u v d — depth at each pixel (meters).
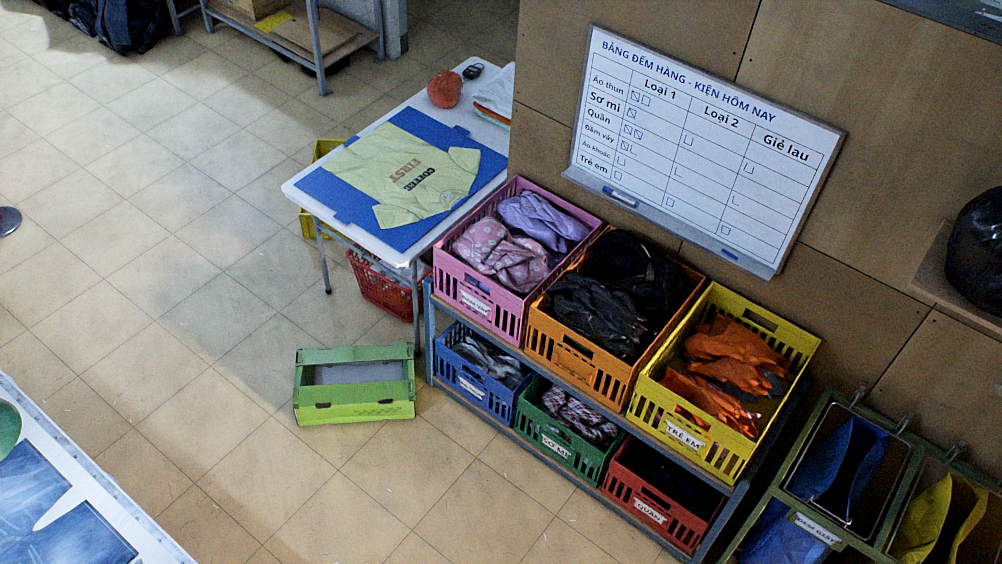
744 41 2.110
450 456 3.195
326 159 3.275
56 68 4.869
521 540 2.971
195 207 4.096
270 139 4.491
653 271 2.605
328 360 3.295
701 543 2.992
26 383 3.339
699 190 2.498
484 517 3.026
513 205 2.909
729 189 2.420
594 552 2.951
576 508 3.066
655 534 2.934
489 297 2.701
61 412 3.253
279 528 2.962
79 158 4.316
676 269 2.617
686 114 2.356
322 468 3.135
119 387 3.346
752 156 2.296
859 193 2.160
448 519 3.015
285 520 2.984
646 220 2.634
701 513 2.830
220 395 3.341
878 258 2.244
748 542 2.856
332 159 3.259
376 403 3.186
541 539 2.977
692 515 2.705
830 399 2.693
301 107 4.703
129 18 4.876
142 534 2.118
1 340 3.482
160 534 2.119
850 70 1.973
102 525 2.124
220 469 3.113
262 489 3.064
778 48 2.060
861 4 1.862
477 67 3.726
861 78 1.967
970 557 2.713
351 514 3.012
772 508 2.884
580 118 2.640
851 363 2.539
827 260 2.360
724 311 2.767
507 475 3.149
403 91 4.853
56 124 4.504
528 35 2.584
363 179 3.185
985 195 1.748
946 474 2.560
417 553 2.921
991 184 1.917
